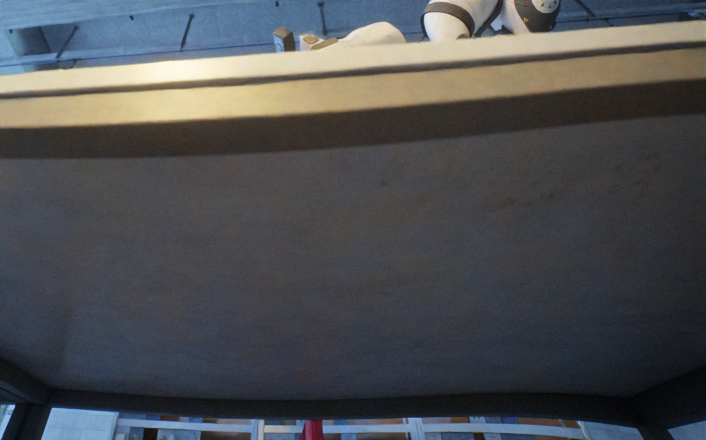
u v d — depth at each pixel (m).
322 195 0.370
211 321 0.566
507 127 0.266
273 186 0.364
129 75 0.311
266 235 0.413
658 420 0.729
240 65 0.304
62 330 0.645
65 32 7.579
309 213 0.387
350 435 2.413
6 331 0.679
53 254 0.471
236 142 0.282
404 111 0.260
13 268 0.508
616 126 0.311
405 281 0.473
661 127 0.310
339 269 0.454
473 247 0.425
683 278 0.465
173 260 0.456
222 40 6.603
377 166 0.344
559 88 0.248
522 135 0.319
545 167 0.343
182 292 0.508
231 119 0.270
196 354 0.670
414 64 0.282
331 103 0.268
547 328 0.579
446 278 0.469
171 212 0.396
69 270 0.494
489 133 0.269
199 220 0.402
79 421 6.331
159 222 0.409
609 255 0.439
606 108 0.253
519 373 0.724
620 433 5.477
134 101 0.293
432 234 0.408
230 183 0.364
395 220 0.392
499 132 0.269
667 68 0.246
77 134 0.286
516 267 0.455
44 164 0.365
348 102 0.267
